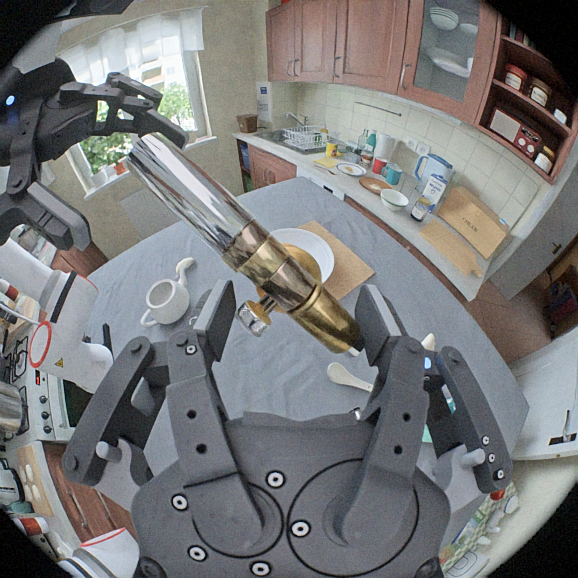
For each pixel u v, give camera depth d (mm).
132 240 1846
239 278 591
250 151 1597
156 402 61
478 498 158
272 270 68
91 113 50
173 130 88
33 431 238
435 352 63
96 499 290
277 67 943
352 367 441
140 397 61
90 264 1344
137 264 640
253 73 1179
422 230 698
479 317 1410
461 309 508
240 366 449
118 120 76
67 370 263
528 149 223
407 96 515
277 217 749
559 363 300
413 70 392
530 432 256
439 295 542
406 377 51
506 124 251
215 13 502
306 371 441
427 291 552
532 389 428
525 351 1099
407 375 52
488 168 544
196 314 82
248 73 1161
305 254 107
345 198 994
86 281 356
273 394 413
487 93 216
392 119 868
